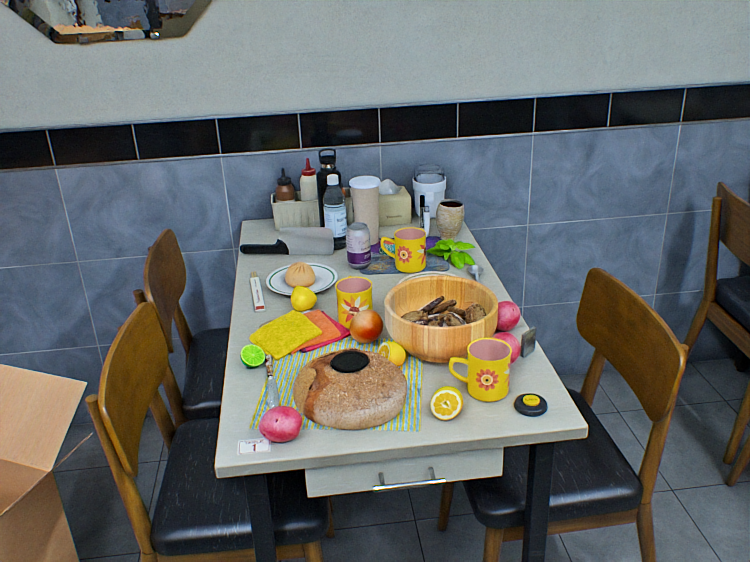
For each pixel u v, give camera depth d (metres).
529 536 1.587
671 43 2.325
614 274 2.666
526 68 2.305
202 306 2.525
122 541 2.165
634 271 2.671
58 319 2.481
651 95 2.384
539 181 2.470
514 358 1.564
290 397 1.513
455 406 1.410
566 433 1.398
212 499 1.658
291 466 1.354
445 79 2.289
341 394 1.395
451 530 2.156
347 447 1.367
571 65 2.318
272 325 1.732
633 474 1.693
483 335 1.564
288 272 1.941
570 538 2.113
